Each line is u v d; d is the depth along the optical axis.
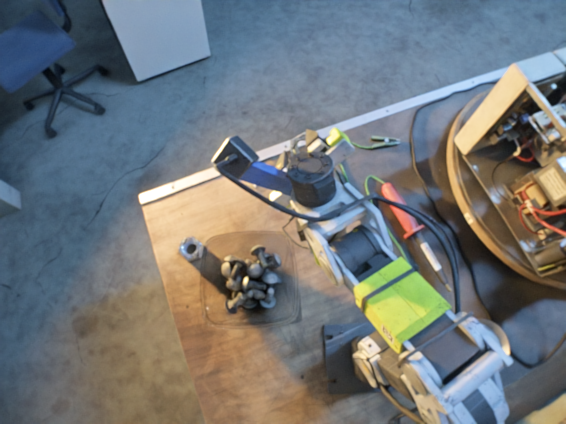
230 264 0.667
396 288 0.352
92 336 1.485
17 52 1.559
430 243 0.726
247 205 0.764
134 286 1.575
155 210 0.760
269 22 2.245
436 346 0.305
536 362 0.629
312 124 1.922
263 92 2.010
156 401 1.386
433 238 0.730
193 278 0.702
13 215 1.710
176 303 0.682
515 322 0.660
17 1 2.411
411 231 0.692
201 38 1.951
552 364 0.630
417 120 0.849
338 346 0.643
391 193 0.734
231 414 0.604
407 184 0.780
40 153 1.857
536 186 0.622
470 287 0.689
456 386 0.275
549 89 0.554
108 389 1.400
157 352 1.464
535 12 2.344
